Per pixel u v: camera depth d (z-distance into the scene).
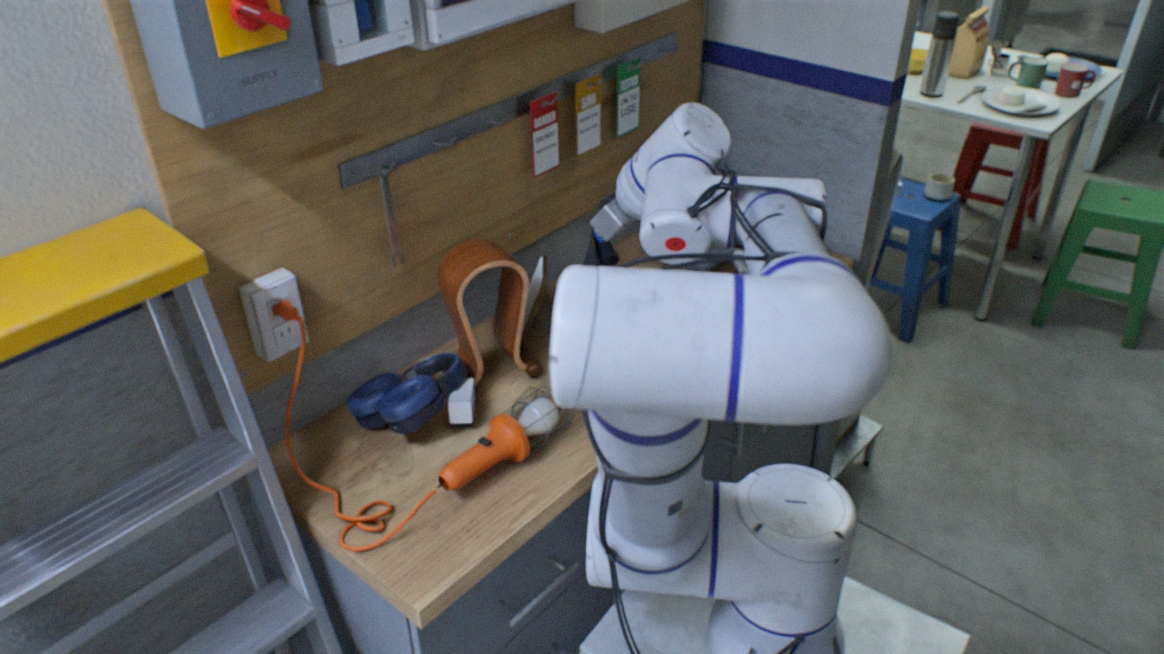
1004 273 3.582
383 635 1.349
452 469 1.341
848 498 1.243
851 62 1.803
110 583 1.355
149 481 1.186
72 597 1.317
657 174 1.295
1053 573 2.371
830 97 1.864
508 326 1.588
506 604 1.391
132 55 1.094
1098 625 2.242
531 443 1.475
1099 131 4.197
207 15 1.040
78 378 1.203
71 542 1.108
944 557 2.417
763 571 1.214
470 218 1.625
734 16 1.933
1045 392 2.976
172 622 1.469
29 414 1.172
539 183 1.733
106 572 1.343
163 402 1.310
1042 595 2.315
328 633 1.387
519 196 1.703
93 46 1.072
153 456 1.330
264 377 1.410
